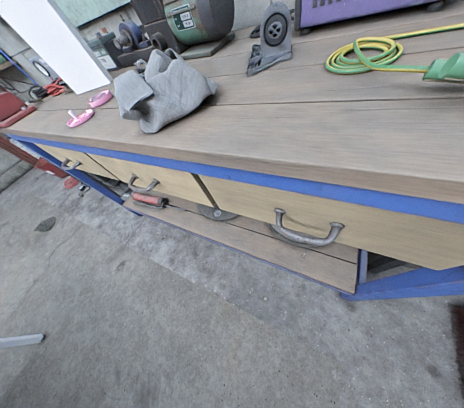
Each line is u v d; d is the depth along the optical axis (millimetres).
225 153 206
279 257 737
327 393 616
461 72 131
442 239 194
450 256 213
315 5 321
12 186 2319
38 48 500
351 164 151
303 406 613
